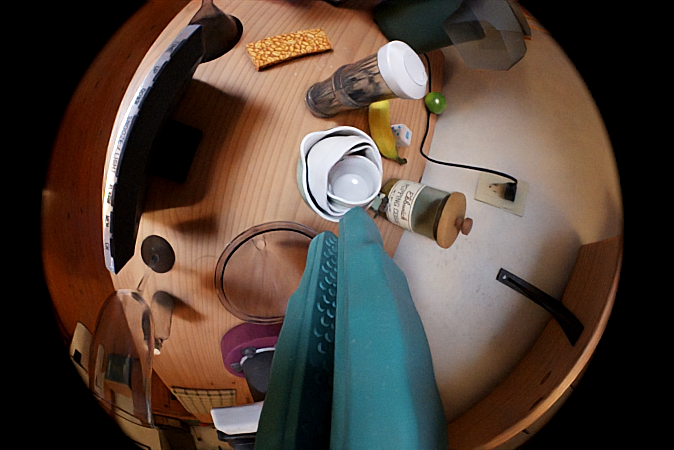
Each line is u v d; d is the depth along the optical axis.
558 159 0.112
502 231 0.233
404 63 0.086
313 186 0.179
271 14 0.110
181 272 0.187
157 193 0.143
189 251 0.188
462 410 0.167
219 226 0.203
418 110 0.315
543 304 0.104
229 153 0.180
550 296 0.117
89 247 0.362
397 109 0.285
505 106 0.199
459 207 0.227
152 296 0.163
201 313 0.220
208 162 0.170
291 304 0.054
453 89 0.309
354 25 0.170
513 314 0.179
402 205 0.278
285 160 0.222
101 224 0.442
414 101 0.300
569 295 0.068
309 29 0.149
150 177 0.131
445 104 0.280
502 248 0.229
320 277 0.058
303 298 0.051
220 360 0.266
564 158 0.096
